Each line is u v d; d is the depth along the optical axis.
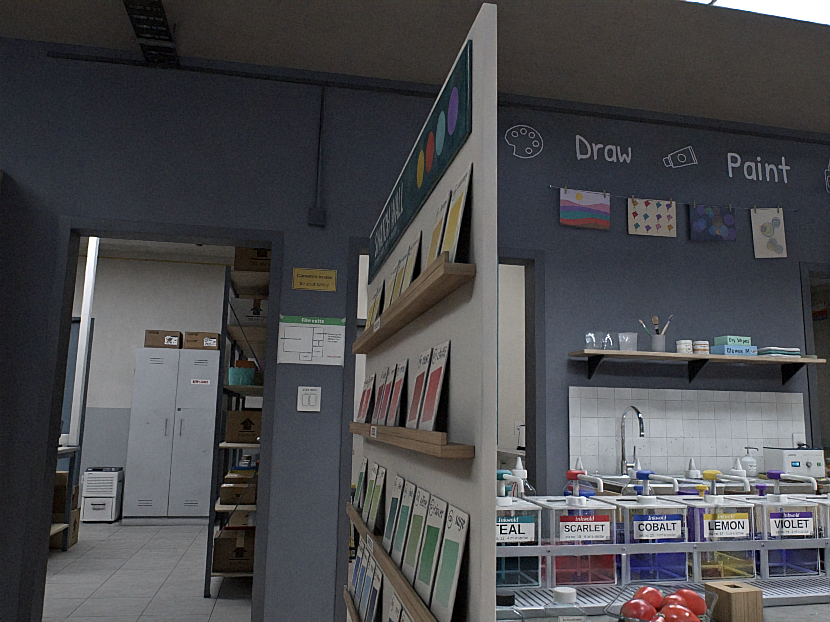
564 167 3.743
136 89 3.344
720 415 3.653
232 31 3.187
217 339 7.312
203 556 5.448
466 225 0.717
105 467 7.080
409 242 1.064
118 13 3.051
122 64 3.348
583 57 3.352
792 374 3.694
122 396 7.380
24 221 3.141
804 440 3.722
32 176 3.180
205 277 7.760
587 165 3.773
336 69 3.526
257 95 3.462
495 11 0.698
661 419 3.581
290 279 3.345
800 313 3.896
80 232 3.249
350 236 3.432
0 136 3.180
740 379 3.749
